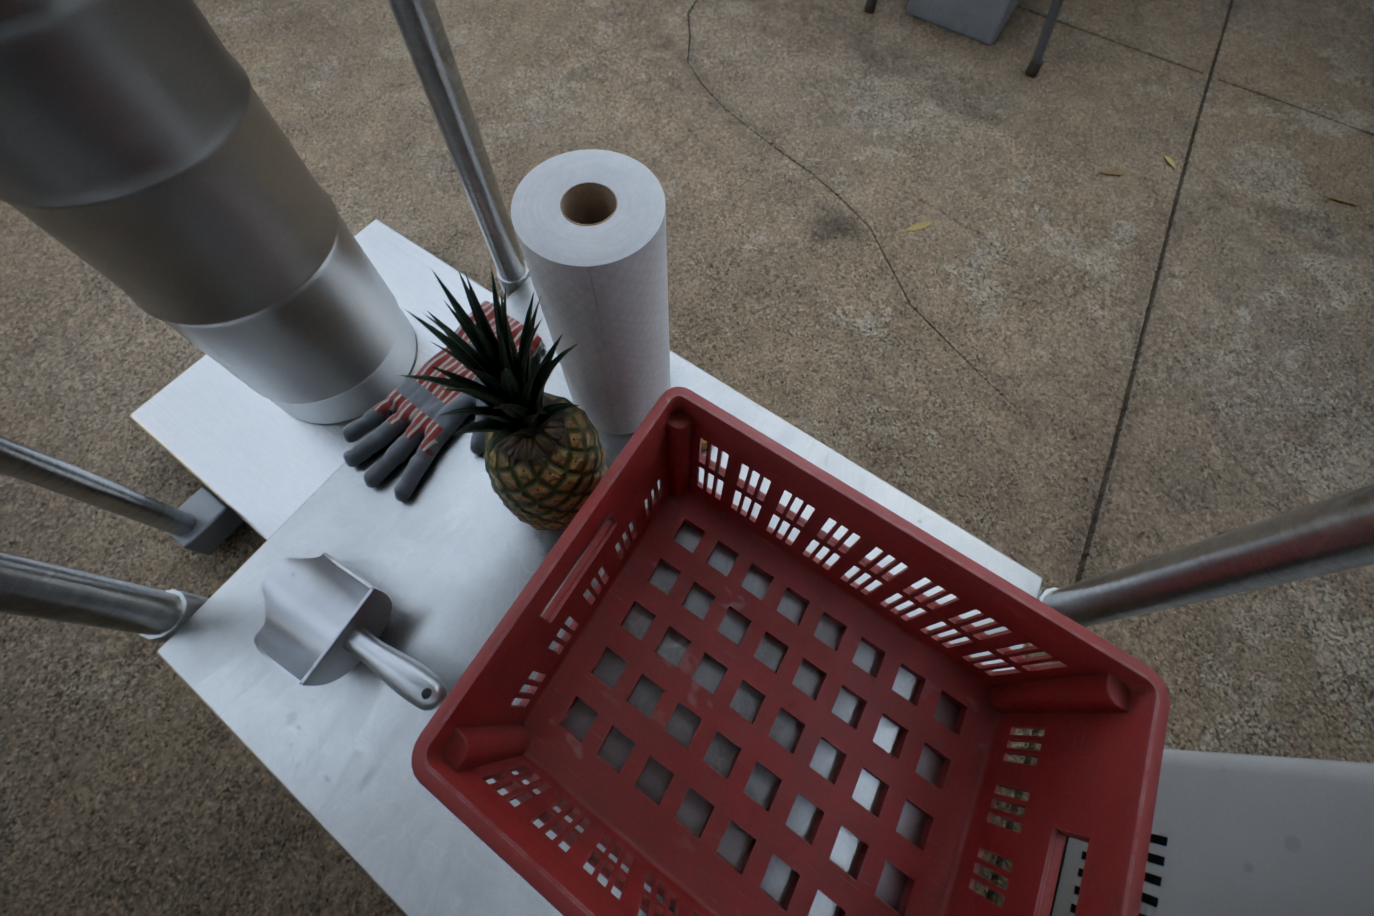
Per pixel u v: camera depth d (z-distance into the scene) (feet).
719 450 1.345
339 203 3.371
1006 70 4.298
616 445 1.812
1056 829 1.073
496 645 0.992
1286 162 3.912
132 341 2.864
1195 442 2.836
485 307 1.965
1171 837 1.566
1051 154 3.851
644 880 1.134
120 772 2.021
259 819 1.974
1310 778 1.315
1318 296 3.335
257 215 1.636
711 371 2.919
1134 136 3.981
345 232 2.052
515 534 1.664
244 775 2.032
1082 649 1.058
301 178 1.794
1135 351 3.090
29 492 2.481
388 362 2.367
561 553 1.072
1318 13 4.890
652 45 4.265
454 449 1.783
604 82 4.028
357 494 1.702
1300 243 3.540
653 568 1.594
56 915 1.836
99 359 2.808
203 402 2.422
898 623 1.527
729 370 2.926
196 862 1.913
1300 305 3.296
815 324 3.089
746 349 2.993
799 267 3.279
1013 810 2.089
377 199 3.399
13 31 1.099
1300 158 3.939
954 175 3.710
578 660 1.474
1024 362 3.025
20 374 2.751
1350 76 4.449
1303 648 2.388
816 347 3.017
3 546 2.370
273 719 1.420
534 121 3.796
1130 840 0.899
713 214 3.453
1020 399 2.915
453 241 3.266
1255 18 4.808
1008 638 1.205
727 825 1.322
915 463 2.720
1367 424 2.928
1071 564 2.517
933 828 1.335
